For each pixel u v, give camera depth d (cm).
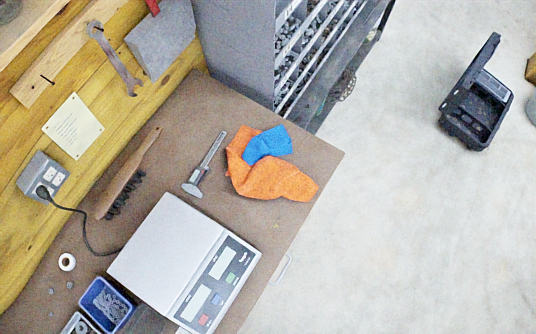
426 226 190.5
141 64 86.3
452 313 173.6
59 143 81.6
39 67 62.1
